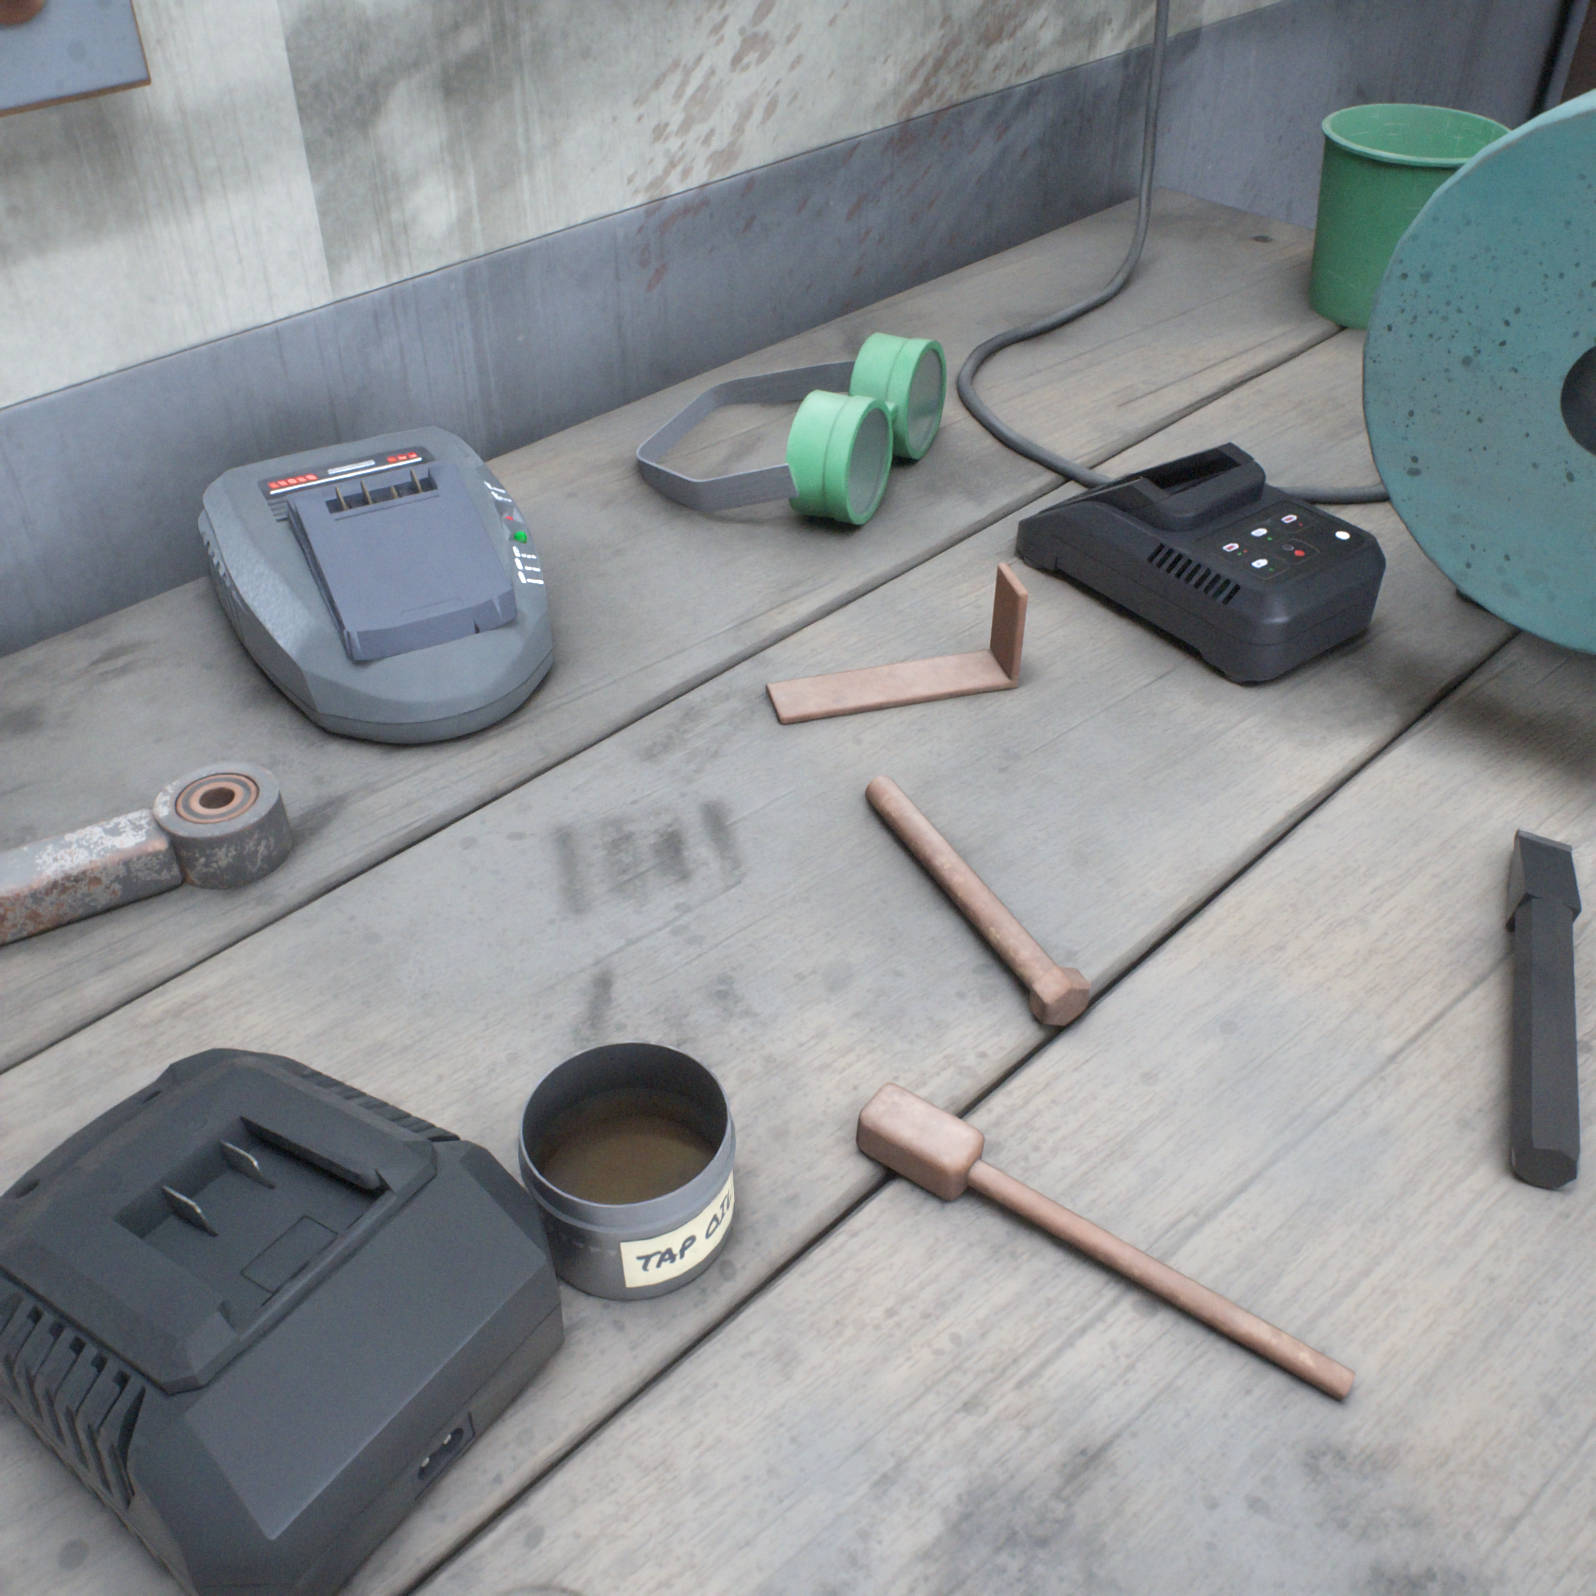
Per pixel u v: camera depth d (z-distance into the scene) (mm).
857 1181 450
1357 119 917
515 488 767
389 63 682
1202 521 656
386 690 591
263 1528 331
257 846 541
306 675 595
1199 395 850
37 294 620
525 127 745
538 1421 394
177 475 698
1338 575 634
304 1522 338
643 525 740
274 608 604
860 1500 378
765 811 578
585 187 785
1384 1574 365
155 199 636
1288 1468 385
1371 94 1316
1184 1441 390
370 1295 358
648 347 864
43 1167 412
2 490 645
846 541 729
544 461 789
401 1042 490
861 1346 410
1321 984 511
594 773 595
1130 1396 399
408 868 553
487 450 817
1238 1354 408
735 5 801
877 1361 407
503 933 528
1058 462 777
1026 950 503
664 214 830
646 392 878
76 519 674
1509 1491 380
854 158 912
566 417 845
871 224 948
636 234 822
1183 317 932
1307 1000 505
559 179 772
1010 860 557
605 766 598
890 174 940
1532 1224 440
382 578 593
